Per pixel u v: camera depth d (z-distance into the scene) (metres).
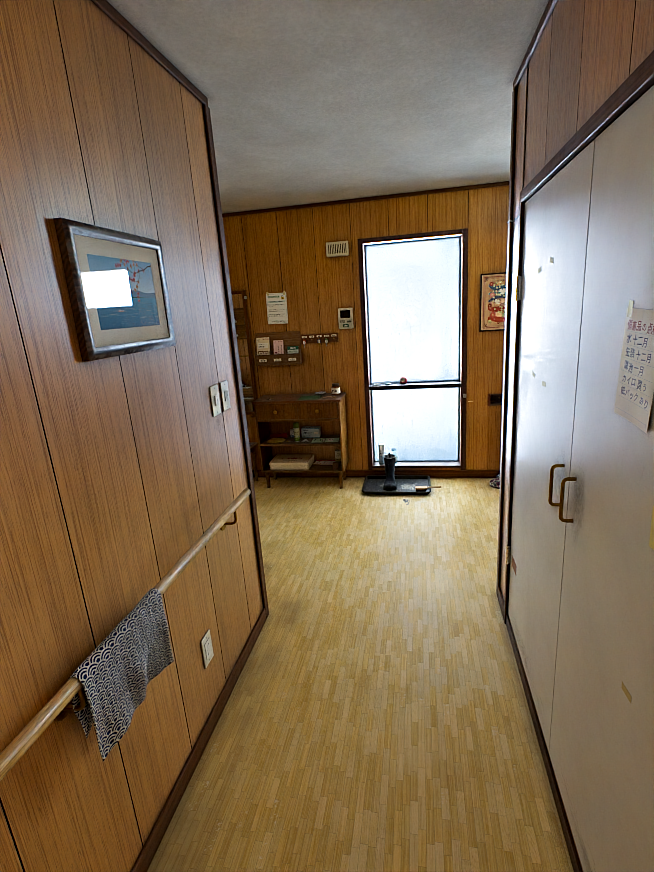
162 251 1.547
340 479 4.178
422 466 4.304
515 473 2.065
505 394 2.231
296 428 4.186
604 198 1.043
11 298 0.969
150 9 1.318
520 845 1.386
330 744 1.748
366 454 4.385
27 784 0.989
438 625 2.348
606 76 1.019
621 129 0.952
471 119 2.293
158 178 1.530
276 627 2.417
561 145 1.340
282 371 4.314
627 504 0.952
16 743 0.883
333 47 1.574
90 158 1.211
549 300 1.490
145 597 1.311
